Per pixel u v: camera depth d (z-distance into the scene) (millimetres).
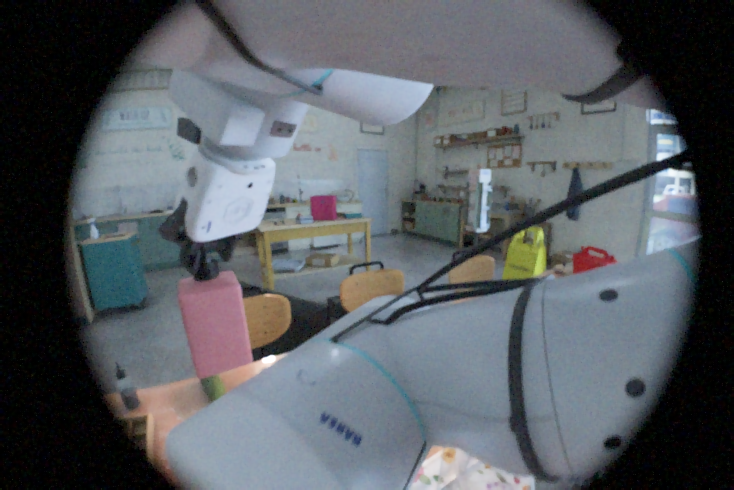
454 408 136
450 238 5670
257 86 136
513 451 112
